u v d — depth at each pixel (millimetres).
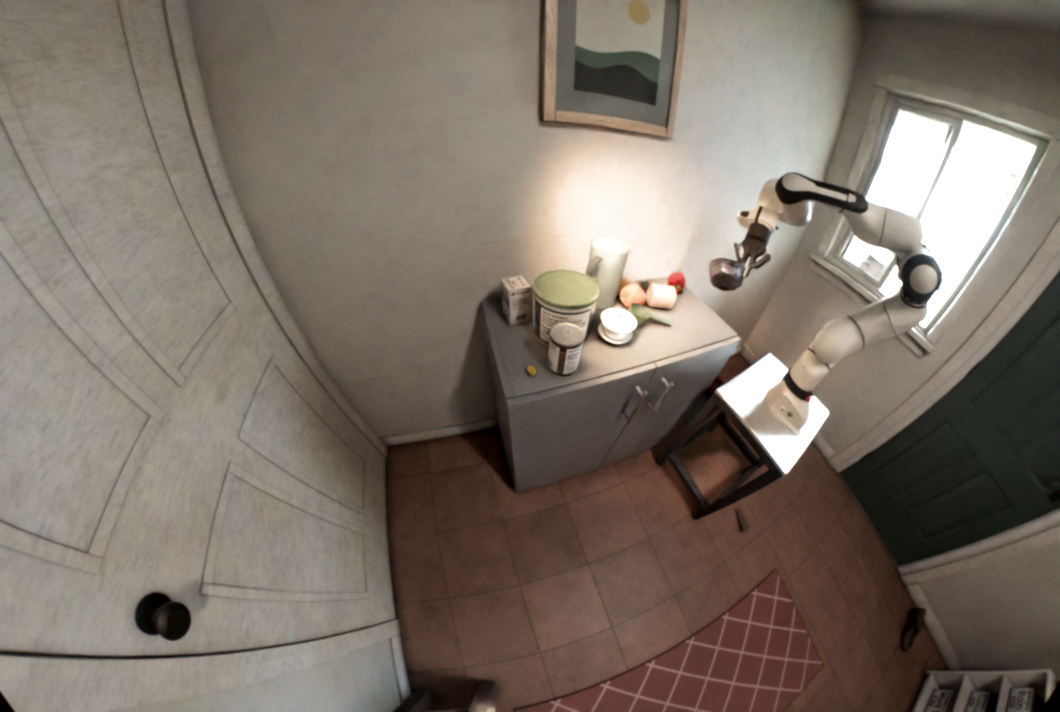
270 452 457
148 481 137
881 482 643
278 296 601
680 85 521
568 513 1063
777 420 686
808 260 1115
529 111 529
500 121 532
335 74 340
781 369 859
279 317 600
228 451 329
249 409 424
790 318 1324
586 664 556
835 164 754
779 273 1293
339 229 585
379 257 675
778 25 341
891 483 582
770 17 327
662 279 996
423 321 862
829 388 1060
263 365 510
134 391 151
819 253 1021
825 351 482
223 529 243
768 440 637
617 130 602
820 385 1126
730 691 340
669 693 406
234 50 193
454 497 1110
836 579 520
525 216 723
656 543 919
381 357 907
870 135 496
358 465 915
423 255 715
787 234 1070
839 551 616
